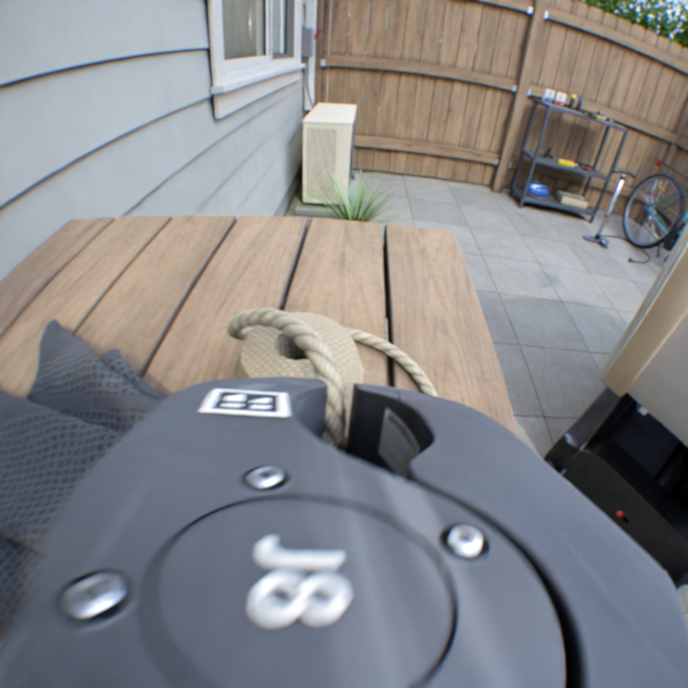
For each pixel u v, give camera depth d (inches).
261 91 53.32
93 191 21.52
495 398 9.90
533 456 2.08
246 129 52.54
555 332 65.23
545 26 78.74
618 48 77.88
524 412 51.38
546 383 55.72
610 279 82.86
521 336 63.65
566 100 93.15
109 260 14.03
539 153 105.34
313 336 5.46
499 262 82.31
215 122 40.10
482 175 117.89
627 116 91.98
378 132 110.61
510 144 105.72
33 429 6.89
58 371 8.51
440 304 12.80
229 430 2.06
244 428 2.12
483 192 117.34
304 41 77.64
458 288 13.61
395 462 3.17
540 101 89.97
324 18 84.83
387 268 14.46
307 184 87.64
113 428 7.51
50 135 16.06
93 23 16.03
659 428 48.62
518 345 61.85
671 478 41.97
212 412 2.29
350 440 4.41
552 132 102.97
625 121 93.38
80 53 15.94
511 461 2.00
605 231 107.04
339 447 4.72
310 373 6.92
